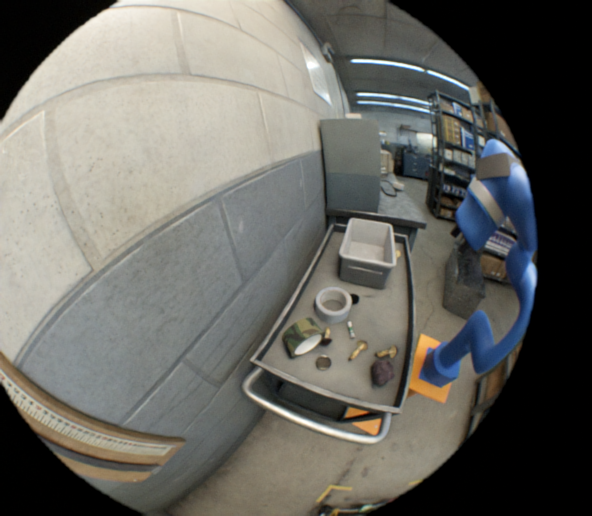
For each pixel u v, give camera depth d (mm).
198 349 286
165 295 219
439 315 887
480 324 119
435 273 1240
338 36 653
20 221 50
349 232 643
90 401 101
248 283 395
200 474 314
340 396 259
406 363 266
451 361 186
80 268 120
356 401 236
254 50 238
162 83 136
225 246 309
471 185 85
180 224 225
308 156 606
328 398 281
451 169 1388
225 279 323
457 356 169
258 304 450
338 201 859
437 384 210
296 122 481
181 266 237
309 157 617
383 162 1600
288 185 486
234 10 121
